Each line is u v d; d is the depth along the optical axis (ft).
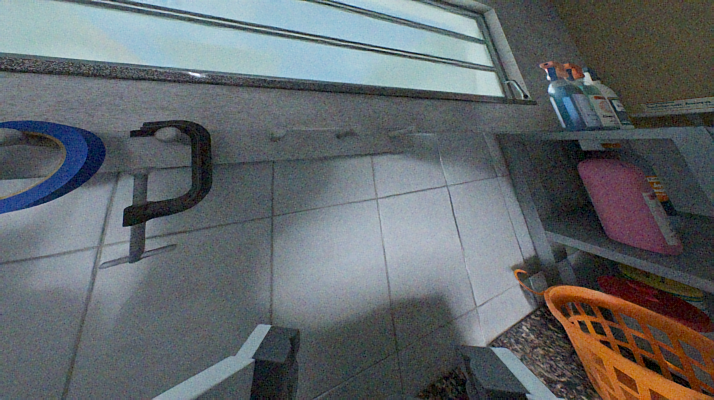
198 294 0.750
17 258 0.624
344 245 0.999
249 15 1.433
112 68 0.847
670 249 1.101
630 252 1.143
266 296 0.823
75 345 0.618
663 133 1.031
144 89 0.899
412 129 1.040
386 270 1.044
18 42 0.927
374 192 1.152
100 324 0.644
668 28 2.695
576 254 1.665
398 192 1.211
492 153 1.666
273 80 1.105
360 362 0.872
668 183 2.650
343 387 0.823
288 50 1.464
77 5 1.060
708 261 1.044
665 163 2.674
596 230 1.408
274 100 1.111
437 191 1.326
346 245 1.003
